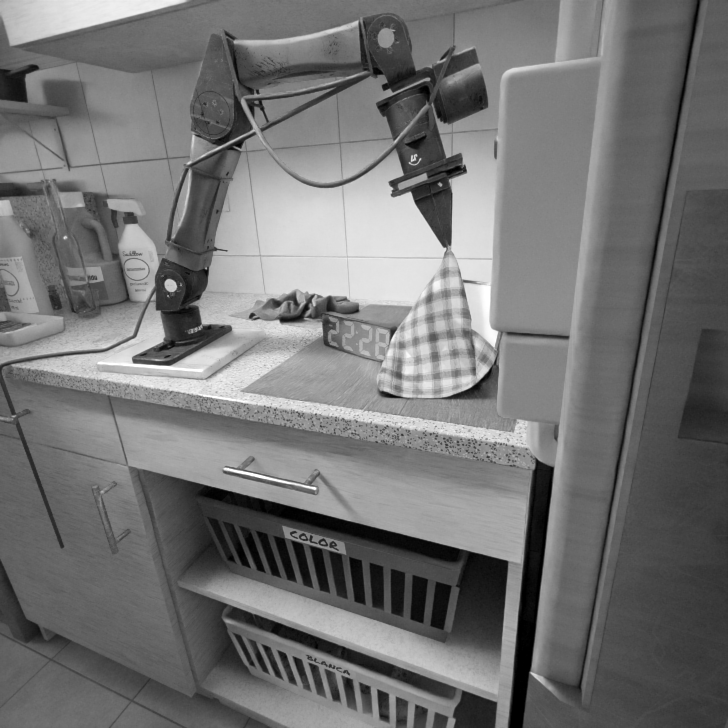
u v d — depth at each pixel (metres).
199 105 0.641
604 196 0.101
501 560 0.958
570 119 0.238
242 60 0.618
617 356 0.111
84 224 1.175
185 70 1.113
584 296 0.111
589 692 0.142
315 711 0.997
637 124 0.094
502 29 0.843
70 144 1.332
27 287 1.077
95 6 0.810
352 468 0.626
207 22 0.836
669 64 0.089
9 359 0.854
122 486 0.858
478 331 0.639
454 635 0.809
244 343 0.821
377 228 1.066
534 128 0.245
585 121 0.236
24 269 1.064
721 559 0.111
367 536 1.037
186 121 1.160
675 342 0.099
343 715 0.987
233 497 0.975
